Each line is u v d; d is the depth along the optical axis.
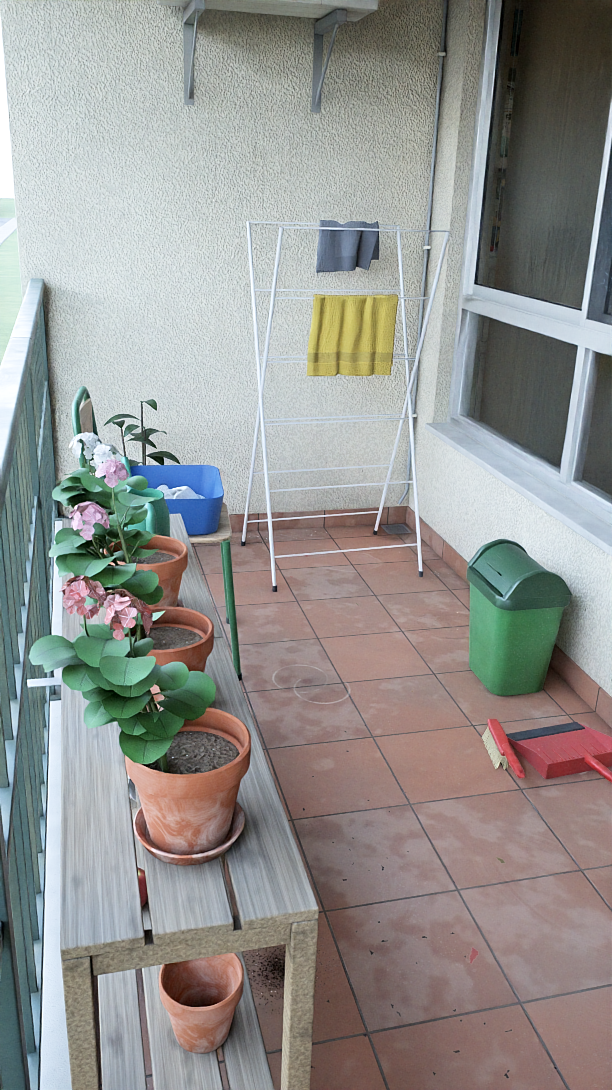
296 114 3.412
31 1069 1.294
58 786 2.070
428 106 3.519
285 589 3.406
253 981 1.715
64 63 3.166
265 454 3.353
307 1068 1.151
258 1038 1.303
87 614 1.000
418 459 3.973
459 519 3.577
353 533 3.992
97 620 1.732
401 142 3.543
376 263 3.690
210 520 2.615
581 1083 1.542
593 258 2.679
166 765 1.096
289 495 3.965
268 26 3.282
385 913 1.890
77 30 3.140
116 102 3.249
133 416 3.394
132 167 3.339
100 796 1.235
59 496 1.560
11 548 1.486
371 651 2.969
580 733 2.549
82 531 1.251
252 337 3.675
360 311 3.203
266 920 1.045
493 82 3.270
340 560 3.694
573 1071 1.563
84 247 3.397
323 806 2.211
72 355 3.527
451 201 3.480
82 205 3.344
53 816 1.972
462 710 2.649
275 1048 1.583
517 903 1.931
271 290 3.350
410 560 3.722
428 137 3.561
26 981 1.269
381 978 1.733
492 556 2.749
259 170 3.451
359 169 3.541
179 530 2.201
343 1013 1.656
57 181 3.294
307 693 2.706
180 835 1.100
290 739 2.476
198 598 1.841
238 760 1.081
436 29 3.425
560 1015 1.669
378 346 3.280
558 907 1.924
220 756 1.135
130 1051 1.276
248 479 3.891
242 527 3.954
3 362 1.809
